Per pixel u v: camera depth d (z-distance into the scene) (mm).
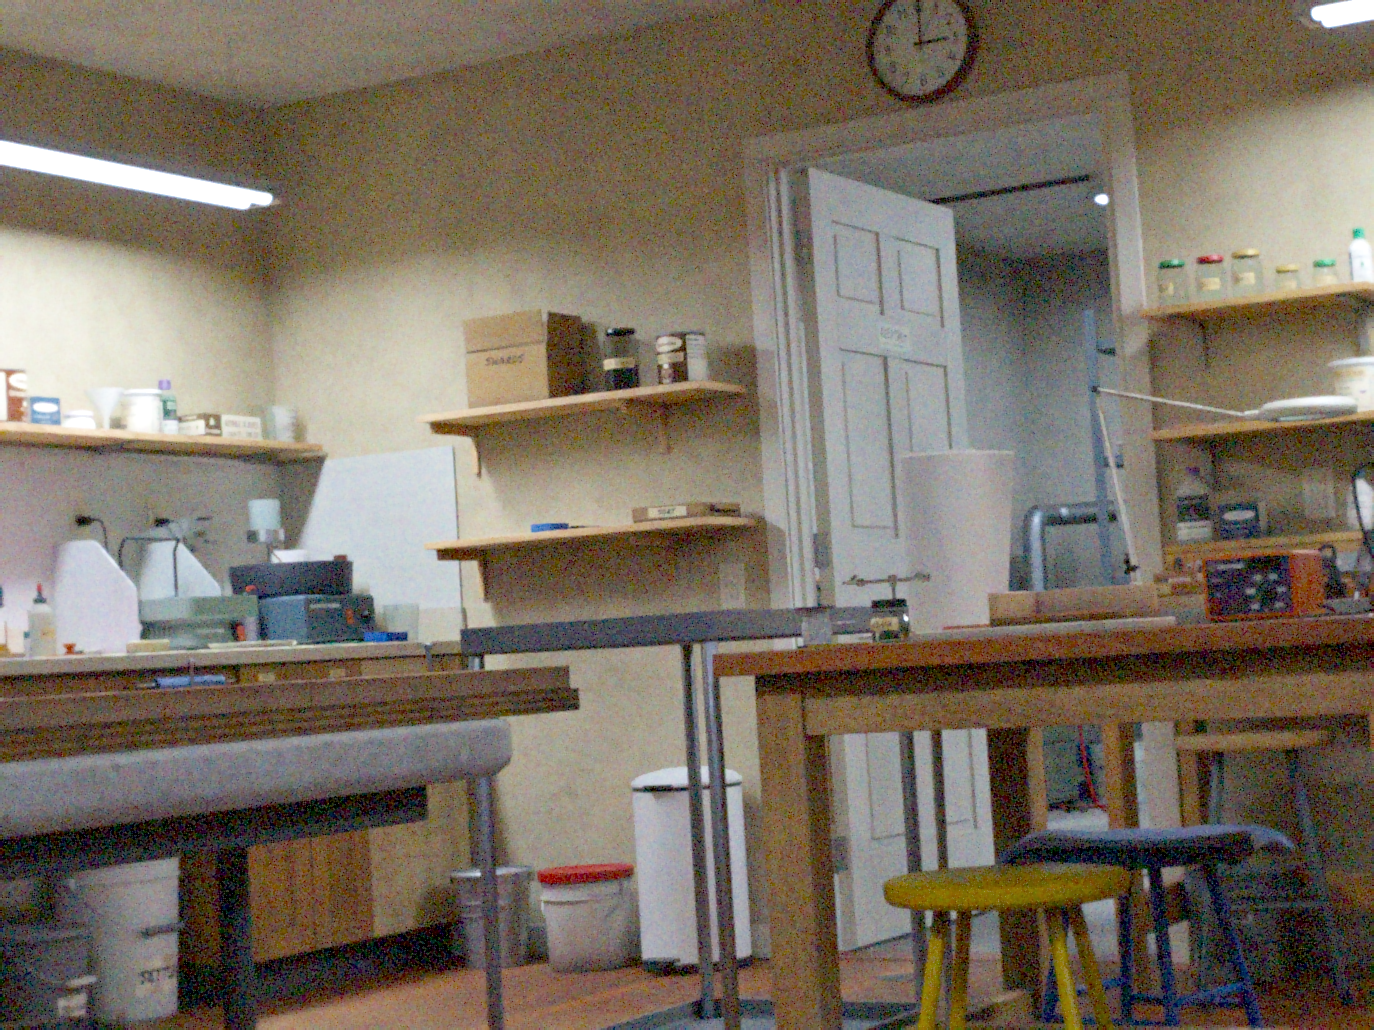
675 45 6484
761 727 3334
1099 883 3196
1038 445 11957
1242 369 5689
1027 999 3909
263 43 6461
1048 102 5931
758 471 6332
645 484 6505
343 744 1749
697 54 6449
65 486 6389
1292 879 5394
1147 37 5821
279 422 6980
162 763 1590
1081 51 5905
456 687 1888
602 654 6563
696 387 6152
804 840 3297
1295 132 5636
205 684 5825
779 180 6364
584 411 6558
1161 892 3628
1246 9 5700
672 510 6203
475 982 6152
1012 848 3750
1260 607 3084
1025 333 12003
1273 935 5318
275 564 6431
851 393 6540
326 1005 5889
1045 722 3136
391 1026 5474
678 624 3476
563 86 6661
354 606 6556
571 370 6510
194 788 1614
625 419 6540
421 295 6890
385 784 1797
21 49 6376
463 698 1896
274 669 6101
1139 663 3074
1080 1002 5218
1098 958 5871
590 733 6577
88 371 6506
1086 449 11831
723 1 6318
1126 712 3082
